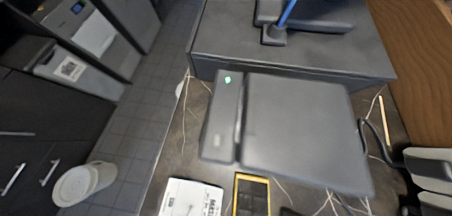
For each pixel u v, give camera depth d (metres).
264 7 0.225
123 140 1.145
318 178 0.114
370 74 0.197
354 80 0.214
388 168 0.244
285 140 0.126
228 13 0.257
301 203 0.223
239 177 0.223
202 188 0.218
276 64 0.208
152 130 1.176
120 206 0.962
